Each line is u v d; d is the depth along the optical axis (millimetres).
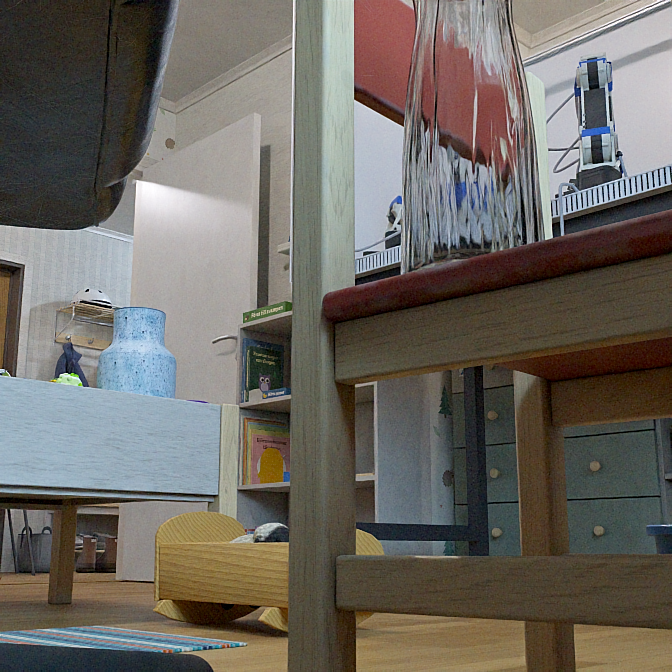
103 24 503
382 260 2365
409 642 1510
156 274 4440
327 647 468
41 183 722
